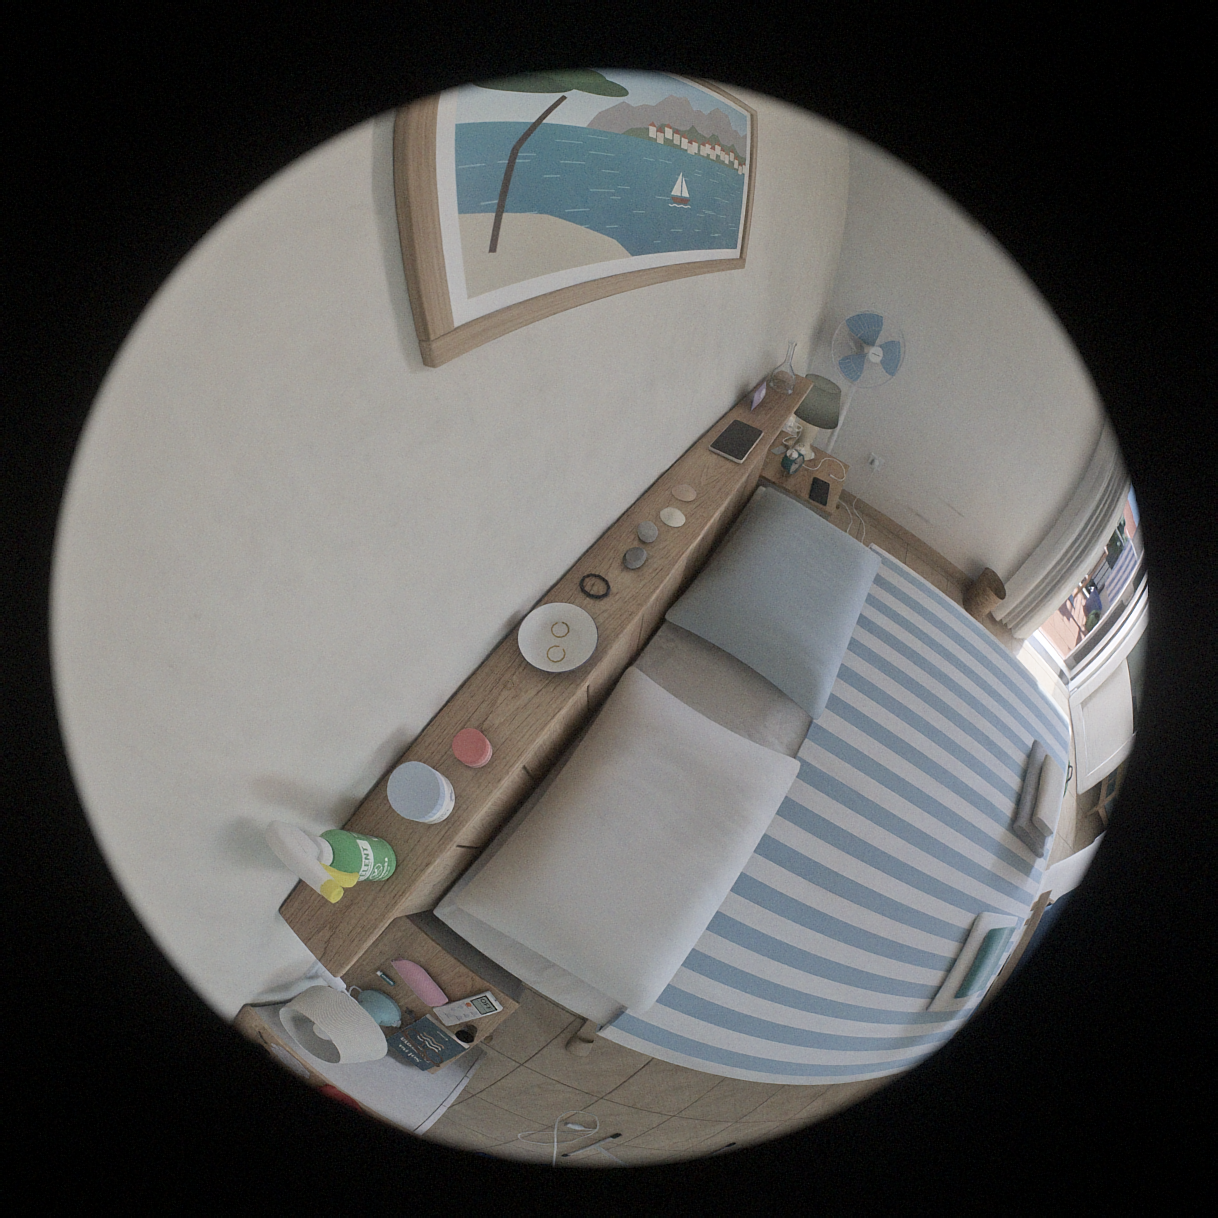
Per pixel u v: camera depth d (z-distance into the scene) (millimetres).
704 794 733
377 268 153
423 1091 337
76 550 54
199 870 192
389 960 617
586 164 175
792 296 818
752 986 591
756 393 817
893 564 1186
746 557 1028
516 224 191
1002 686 934
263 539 198
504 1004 589
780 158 315
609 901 626
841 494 2073
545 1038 830
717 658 1026
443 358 228
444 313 204
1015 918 420
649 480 692
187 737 180
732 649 962
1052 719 830
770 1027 514
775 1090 564
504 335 274
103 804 73
